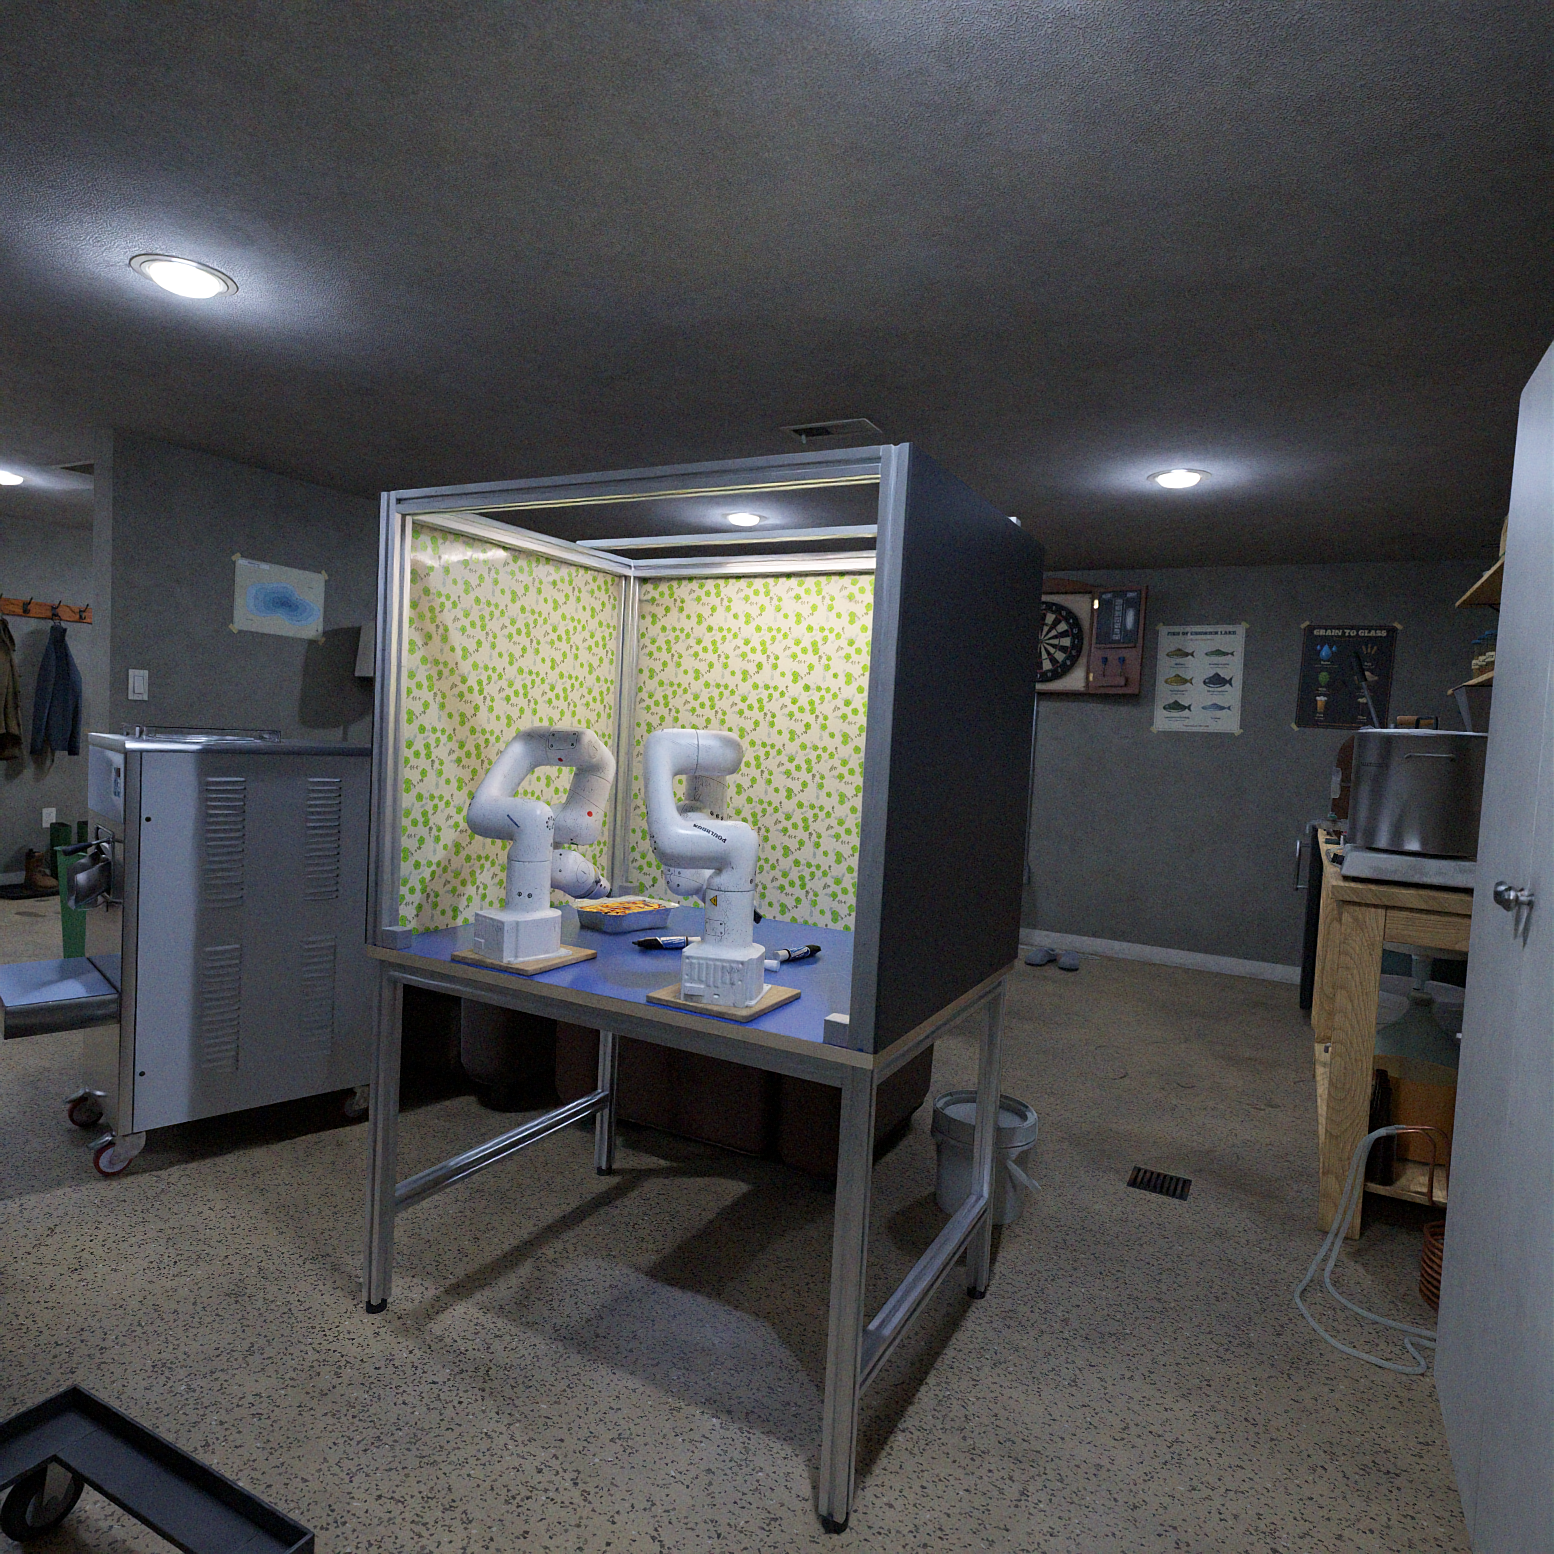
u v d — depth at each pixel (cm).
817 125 159.9
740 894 158.8
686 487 152.3
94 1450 136.8
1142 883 542.8
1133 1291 213.6
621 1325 191.9
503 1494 149.4
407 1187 196.8
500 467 391.5
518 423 331.1
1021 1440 166.5
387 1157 191.9
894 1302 165.9
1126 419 294.8
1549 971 120.1
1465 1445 147.7
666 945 196.8
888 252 200.4
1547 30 132.4
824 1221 236.3
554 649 229.0
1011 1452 163.6
